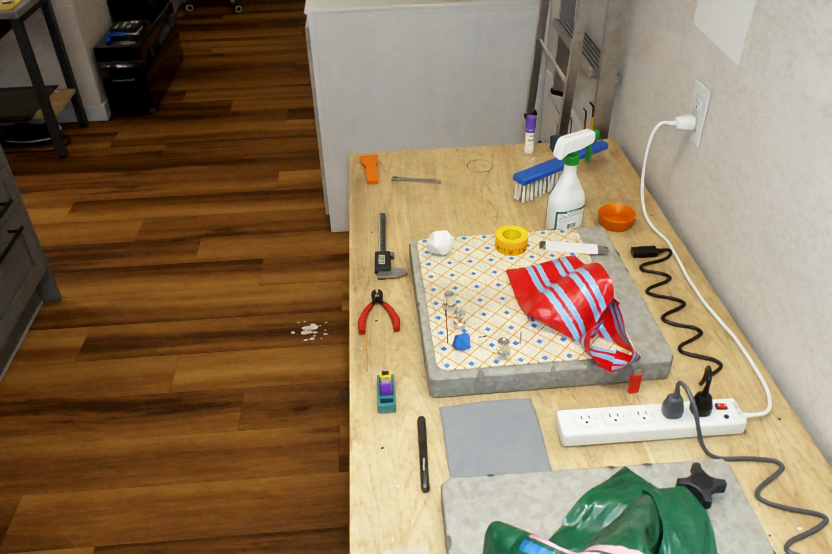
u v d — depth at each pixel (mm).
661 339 1226
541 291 1283
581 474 1008
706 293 1392
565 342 1220
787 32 1131
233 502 1987
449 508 969
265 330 2559
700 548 864
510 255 1423
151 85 4016
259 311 2644
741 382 1202
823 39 1043
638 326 1254
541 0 2143
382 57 2626
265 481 2040
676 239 1541
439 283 1358
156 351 2484
